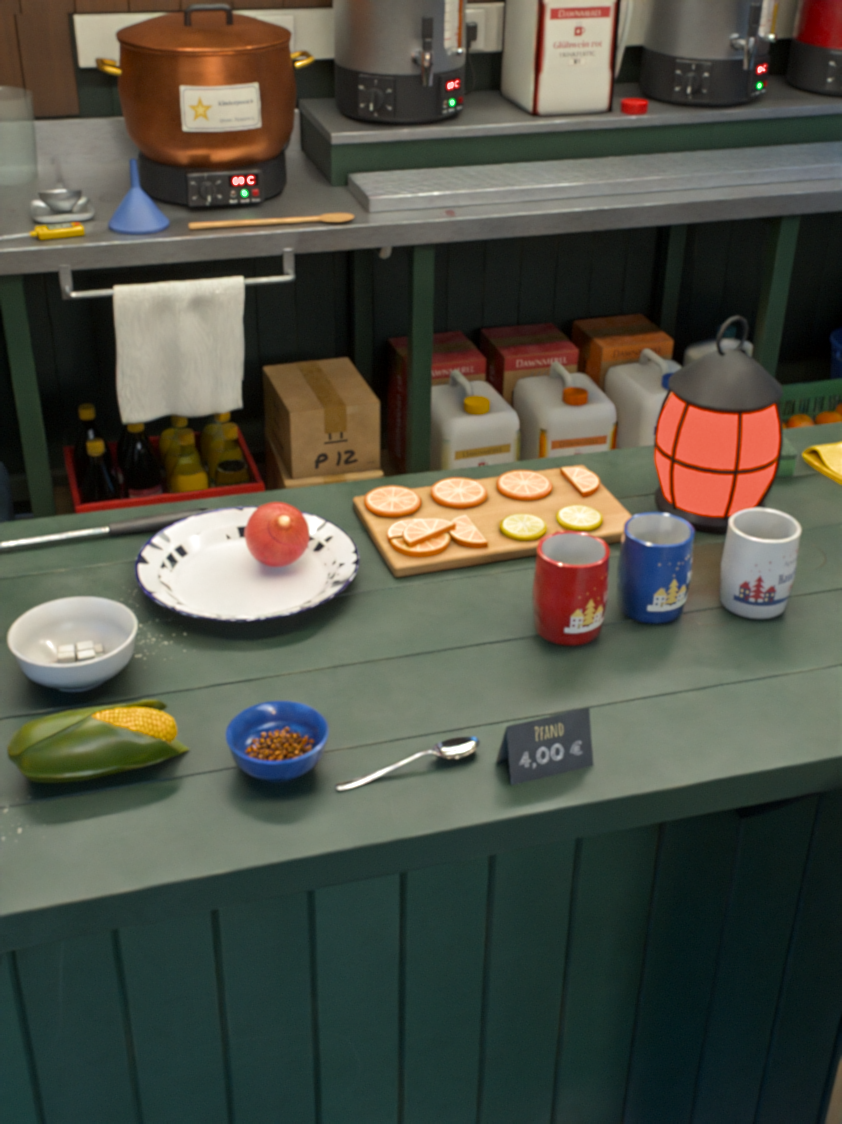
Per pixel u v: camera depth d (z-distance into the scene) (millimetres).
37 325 3211
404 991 1478
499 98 3137
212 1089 1466
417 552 1502
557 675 1347
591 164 2974
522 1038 1571
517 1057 1585
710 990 1628
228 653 1370
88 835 1140
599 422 3136
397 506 1590
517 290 3516
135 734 1182
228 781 1201
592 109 3005
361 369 3401
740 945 1600
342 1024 1474
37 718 1275
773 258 2999
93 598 1360
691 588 1490
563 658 1372
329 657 1367
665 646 1393
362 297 3307
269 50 2633
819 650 1392
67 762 1167
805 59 3187
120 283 3216
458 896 1427
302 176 2958
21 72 2924
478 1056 1565
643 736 1265
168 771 1212
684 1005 1625
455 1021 1523
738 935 1590
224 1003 1410
